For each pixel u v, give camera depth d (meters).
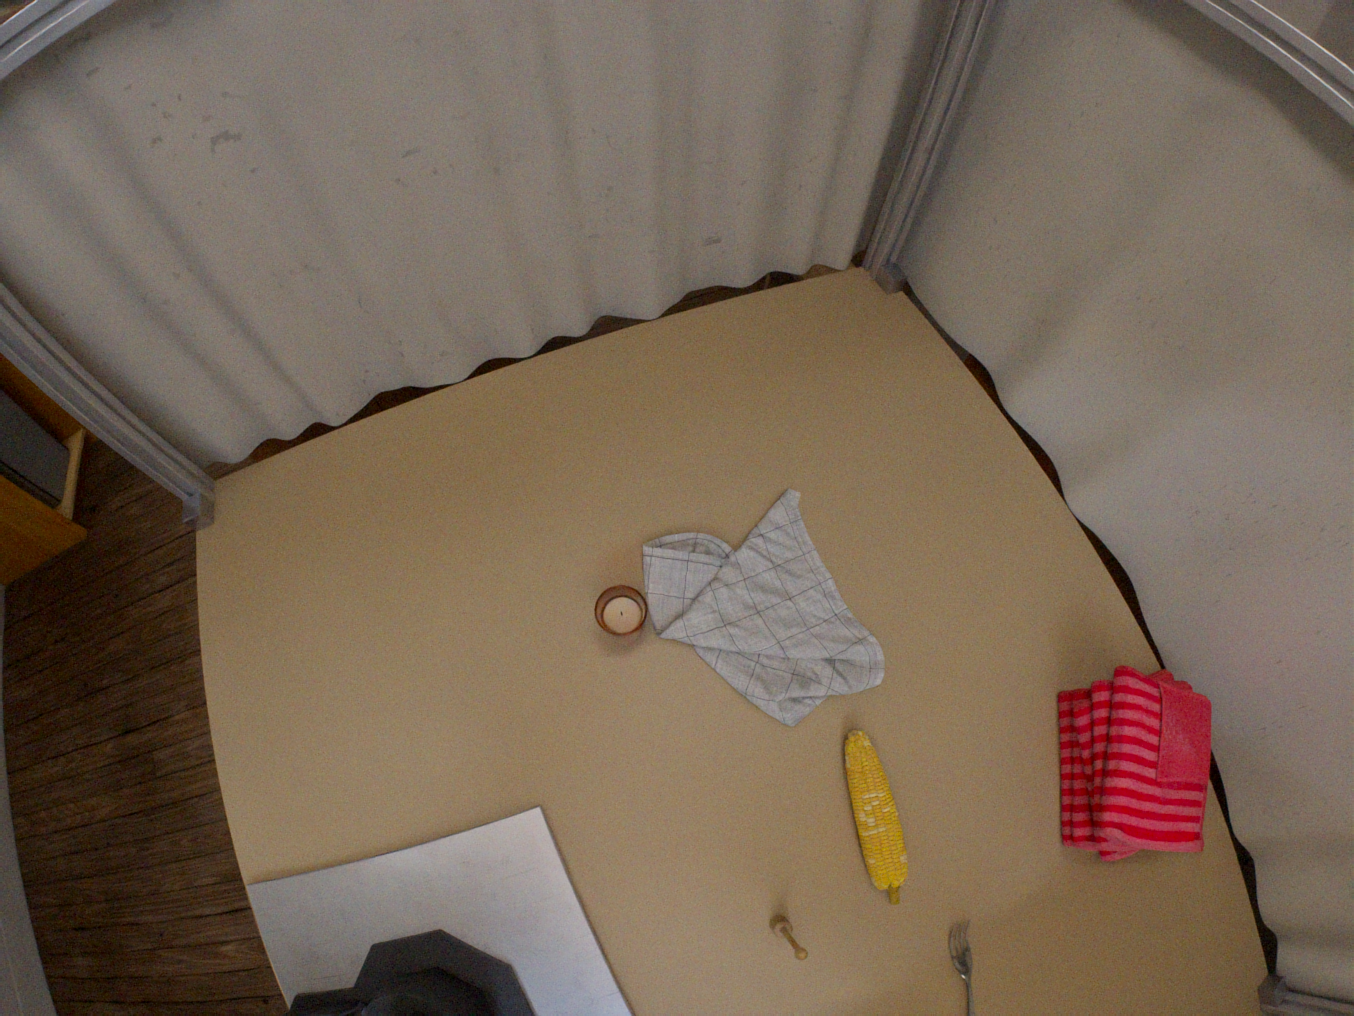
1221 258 0.379
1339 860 0.278
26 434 1.183
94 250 0.372
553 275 0.712
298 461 0.718
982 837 0.503
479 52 0.422
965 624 0.623
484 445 0.732
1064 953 0.421
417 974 0.404
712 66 0.533
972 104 0.610
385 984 0.386
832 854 0.504
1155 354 0.509
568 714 0.575
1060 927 0.438
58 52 0.200
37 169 0.265
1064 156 0.510
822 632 0.613
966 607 0.633
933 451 0.739
